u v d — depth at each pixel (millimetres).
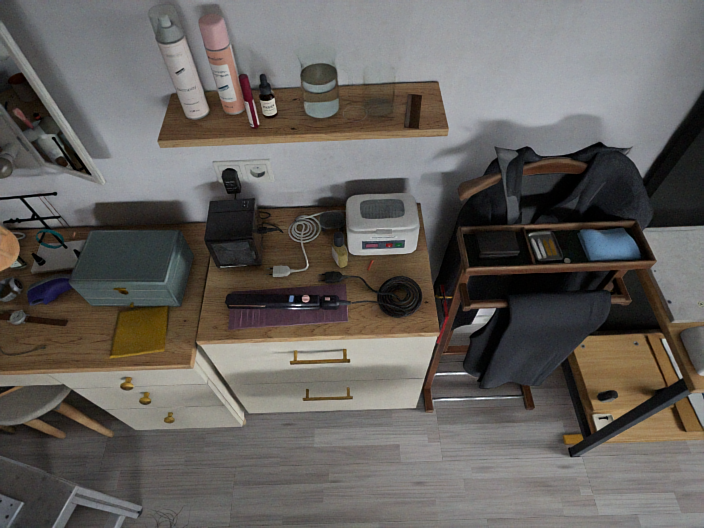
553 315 1109
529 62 998
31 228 1423
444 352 1912
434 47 964
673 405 1602
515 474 1672
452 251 1298
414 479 1674
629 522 1576
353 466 1705
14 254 979
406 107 978
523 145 1192
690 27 941
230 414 1515
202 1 877
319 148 1184
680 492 1622
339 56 976
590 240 1070
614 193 1091
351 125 952
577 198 1116
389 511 1619
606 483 1646
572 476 1662
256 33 931
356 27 925
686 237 1235
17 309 1256
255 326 1144
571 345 1241
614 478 1654
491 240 1069
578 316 1113
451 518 1601
